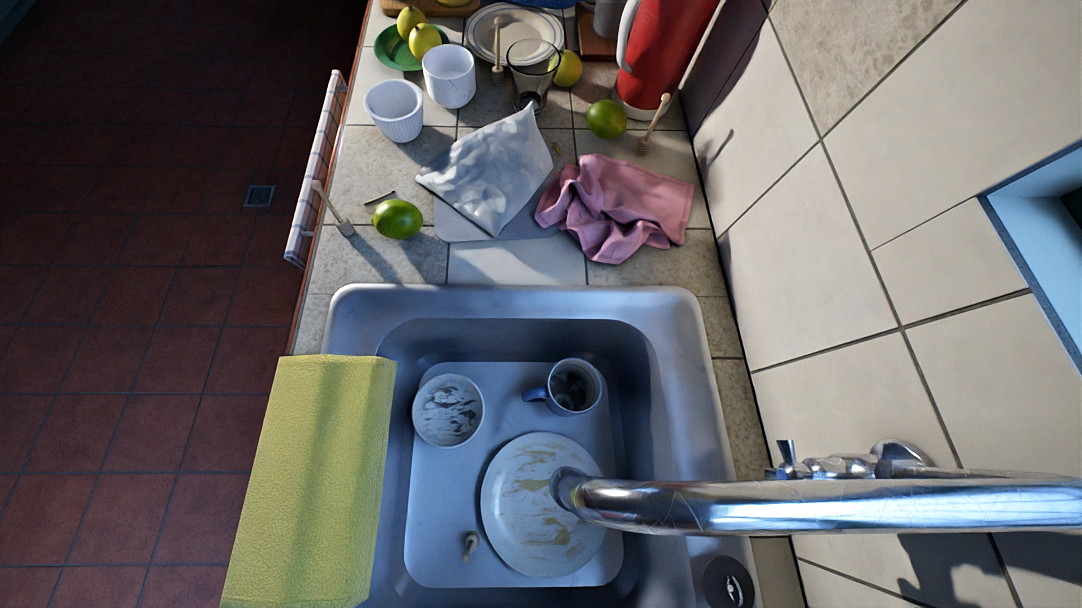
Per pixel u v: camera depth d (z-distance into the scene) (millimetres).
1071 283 231
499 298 512
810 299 391
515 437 599
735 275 517
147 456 1239
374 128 635
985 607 249
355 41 2058
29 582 1102
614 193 565
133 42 2014
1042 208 253
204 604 1092
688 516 137
